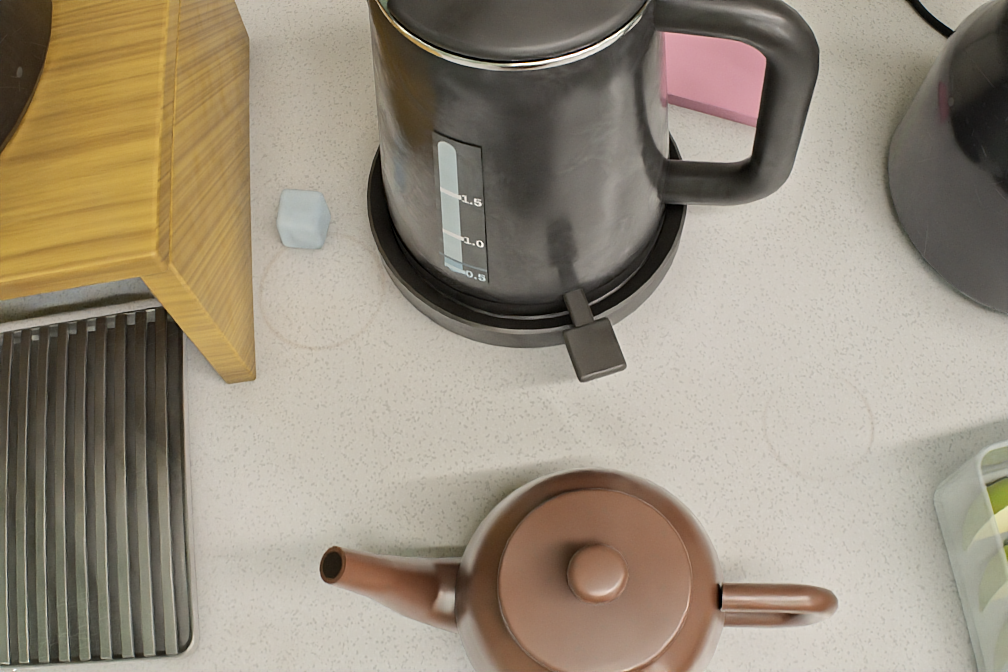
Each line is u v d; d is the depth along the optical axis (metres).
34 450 0.555
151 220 0.420
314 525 0.536
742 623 0.480
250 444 0.554
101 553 0.521
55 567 0.519
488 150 0.431
